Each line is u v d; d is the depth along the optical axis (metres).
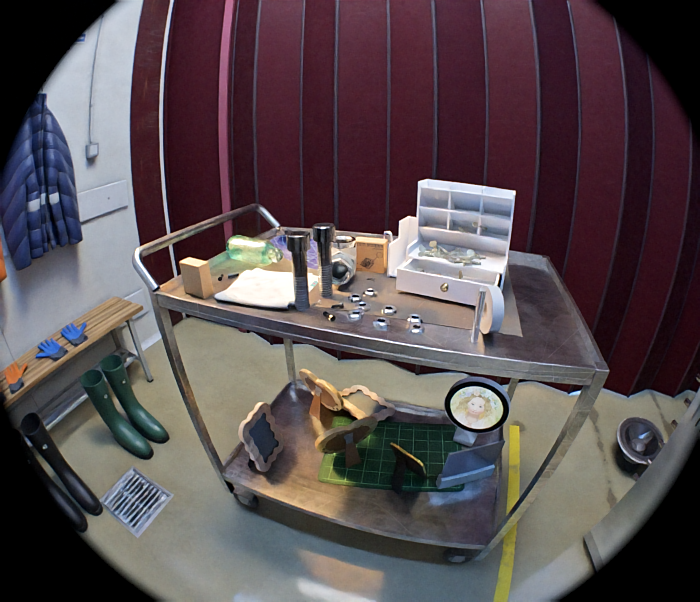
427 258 0.686
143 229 1.793
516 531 0.849
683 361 1.180
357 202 1.533
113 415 1.088
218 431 1.339
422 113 1.270
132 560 0.631
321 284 0.634
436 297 0.631
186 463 1.137
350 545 0.873
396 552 0.842
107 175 1.432
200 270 0.613
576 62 0.968
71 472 0.785
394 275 0.733
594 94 0.986
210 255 2.004
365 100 1.342
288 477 0.905
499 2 0.947
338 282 0.677
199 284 0.624
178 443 1.232
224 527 0.888
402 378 1.741
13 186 0.773
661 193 1.017
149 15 1.225
